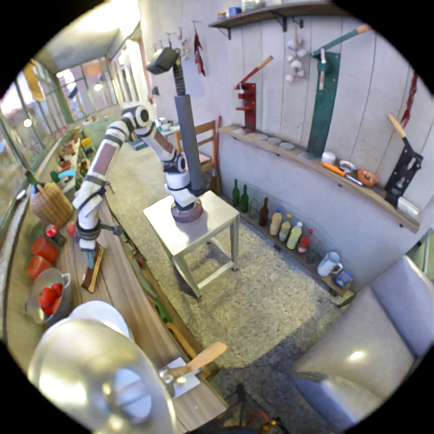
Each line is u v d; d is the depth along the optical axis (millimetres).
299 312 1046
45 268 434
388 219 645
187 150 584
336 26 321
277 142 911
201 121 1541
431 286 359
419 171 406
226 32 702
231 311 1114
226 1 516
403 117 343
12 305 262
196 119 1584
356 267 954
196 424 210
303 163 796
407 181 469
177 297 1210
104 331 137
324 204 980
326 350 530
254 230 1594
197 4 641
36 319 302
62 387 91
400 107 362
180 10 756
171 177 724
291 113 804
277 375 773
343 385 275
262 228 1481
